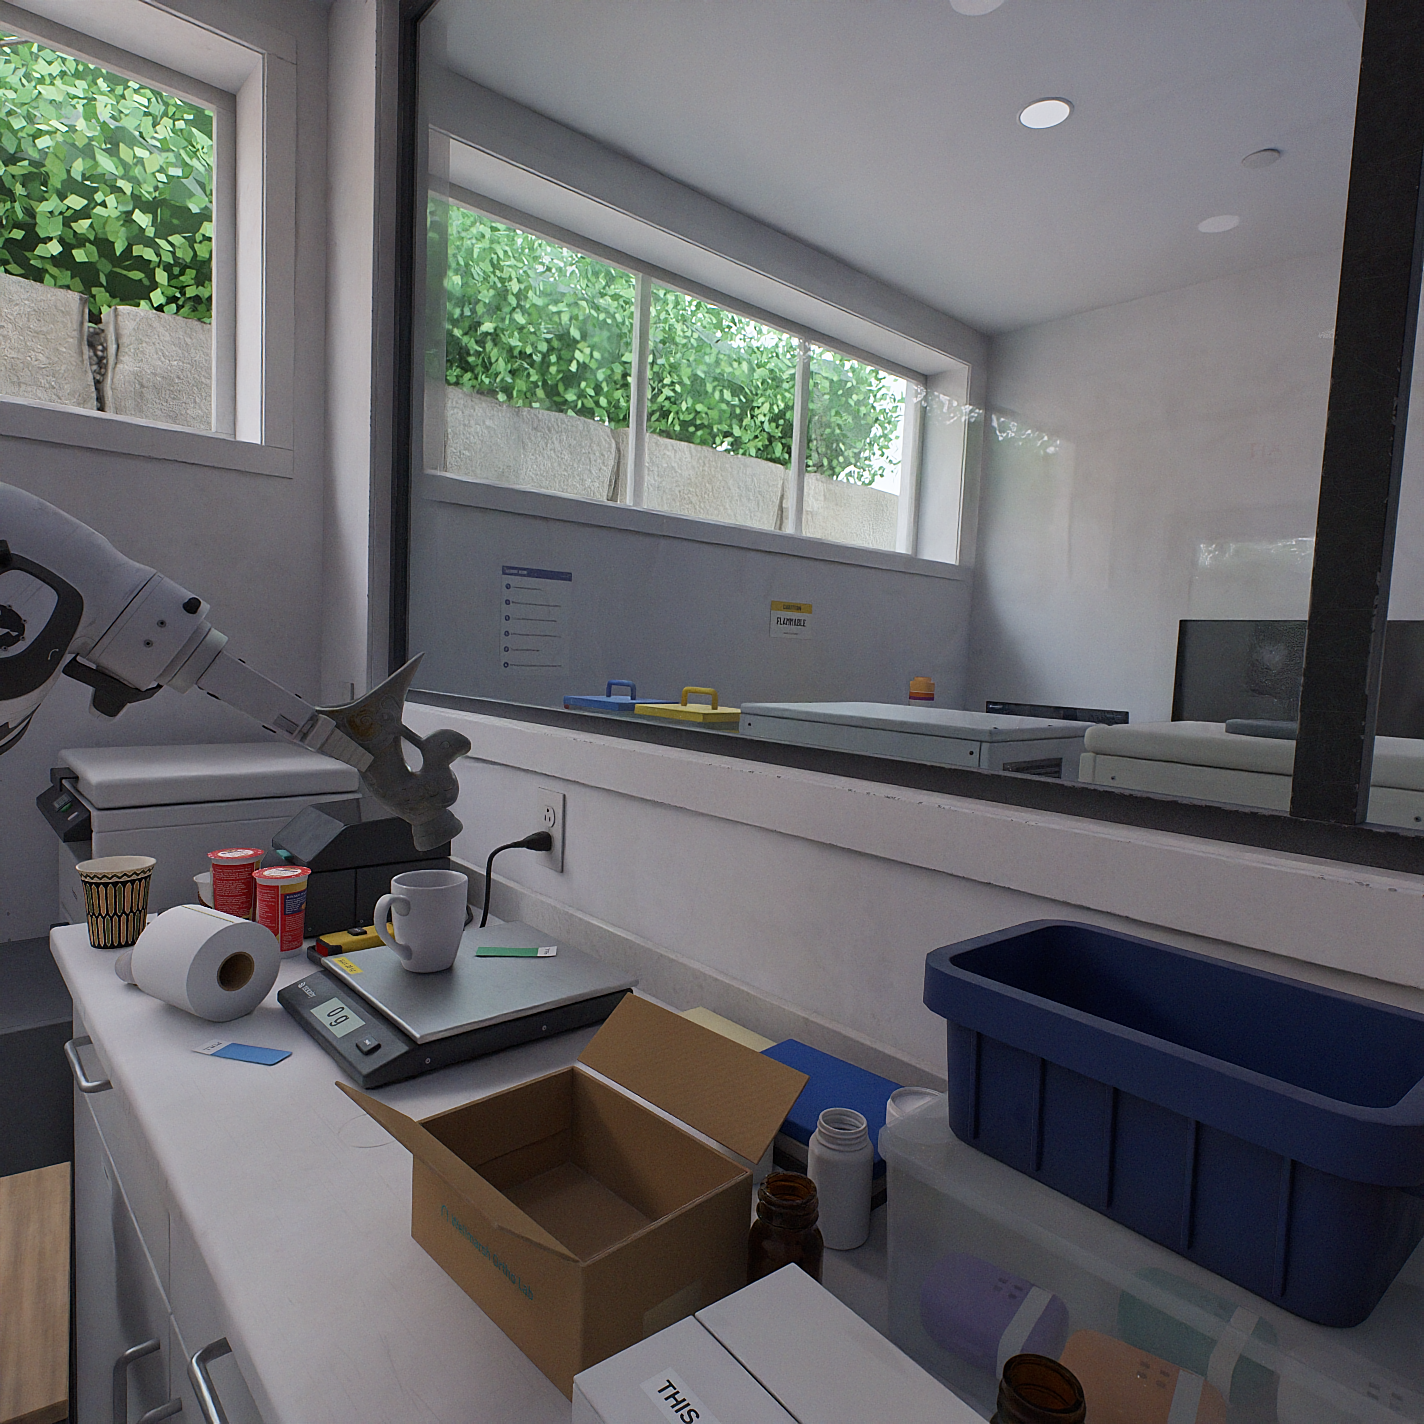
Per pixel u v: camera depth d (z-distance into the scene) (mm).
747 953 1019
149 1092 826
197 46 1830
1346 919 585
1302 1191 410
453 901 1019
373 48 1721
